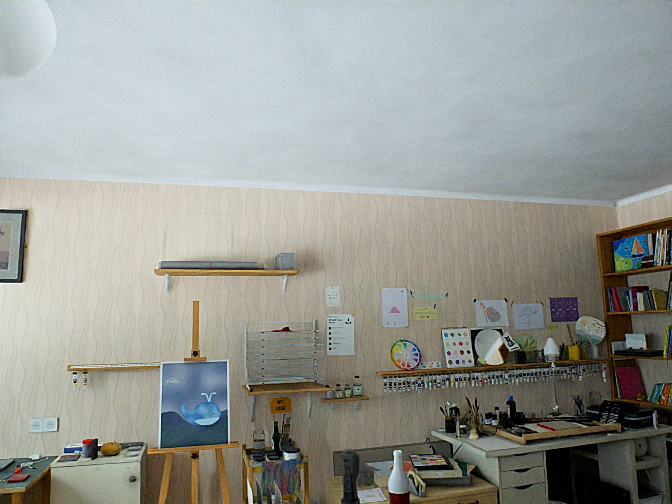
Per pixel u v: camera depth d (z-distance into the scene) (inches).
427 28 70.60
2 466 106.41
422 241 156.10
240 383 134.54
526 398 157.59
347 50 75.98
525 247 166.29
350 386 142.67
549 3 65.09
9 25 42.68
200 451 129.05
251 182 143.35
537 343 161.82
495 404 154.28
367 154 123.38
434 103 95.33
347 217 150.50
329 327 143.63
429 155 125.19
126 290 130.30
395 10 66.30
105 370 125.89
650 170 141.46
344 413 140.98
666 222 150.99
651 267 152.33
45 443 119.51
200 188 139.80
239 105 94.01
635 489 129.84
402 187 154.19
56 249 127.12
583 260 172.13
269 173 136.60
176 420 111.01
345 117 100.91
